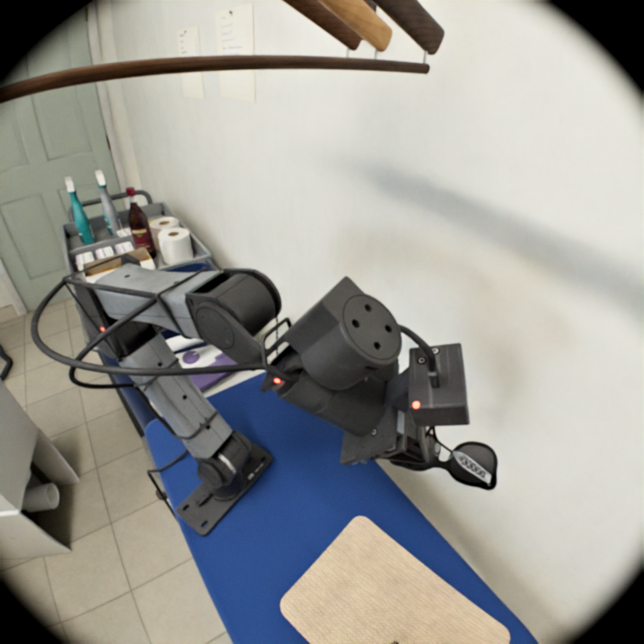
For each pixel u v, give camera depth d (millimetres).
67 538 1281
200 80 963
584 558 441
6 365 1944
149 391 478
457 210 448
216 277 360
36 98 1760
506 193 385
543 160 338
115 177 2287
